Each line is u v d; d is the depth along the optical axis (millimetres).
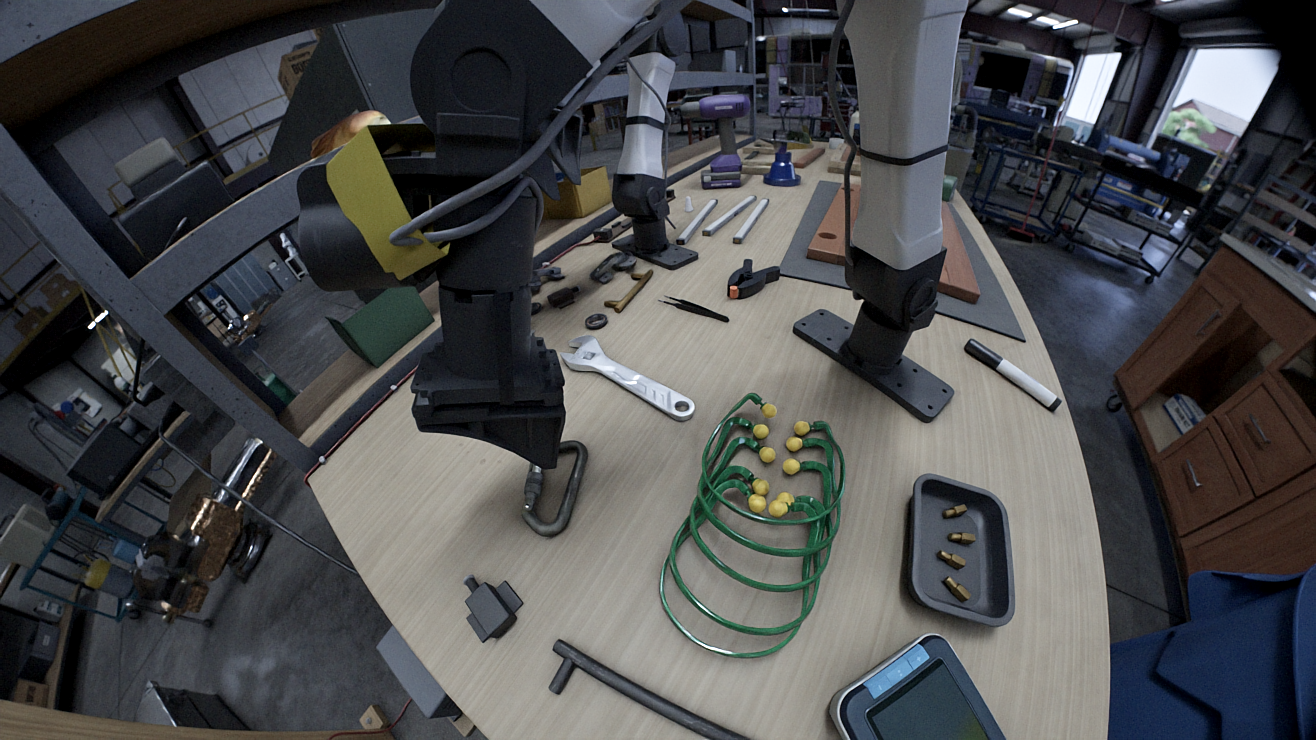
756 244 564
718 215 691
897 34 95
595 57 97
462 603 262
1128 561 562
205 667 1018
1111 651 289
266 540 1494
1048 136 2131
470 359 186
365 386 486
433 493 344
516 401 216
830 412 308
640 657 215
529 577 268
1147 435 624
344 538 327
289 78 1167
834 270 461
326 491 382
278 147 1768
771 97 8934
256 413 342
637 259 598
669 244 596
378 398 500
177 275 217
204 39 180
